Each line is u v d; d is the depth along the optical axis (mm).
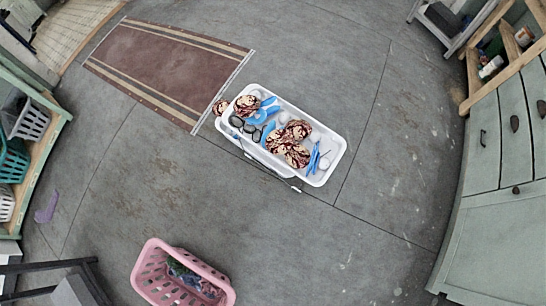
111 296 760
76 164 1003
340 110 1079
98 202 931
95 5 1611
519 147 492
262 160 896
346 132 1040
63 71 1277
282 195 950
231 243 883
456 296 496
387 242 861
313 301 787
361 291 790
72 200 928
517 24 935
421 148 1005
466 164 863
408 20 1315
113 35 1356
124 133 1061
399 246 850
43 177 971
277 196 949
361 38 1254
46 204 910
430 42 1279
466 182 791
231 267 847
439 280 643
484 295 377
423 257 819
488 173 648
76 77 1238
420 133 1033
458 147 1001
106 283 783
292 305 784
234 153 1015
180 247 873
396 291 773
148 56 1235
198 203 941
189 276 796
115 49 1291
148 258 683
